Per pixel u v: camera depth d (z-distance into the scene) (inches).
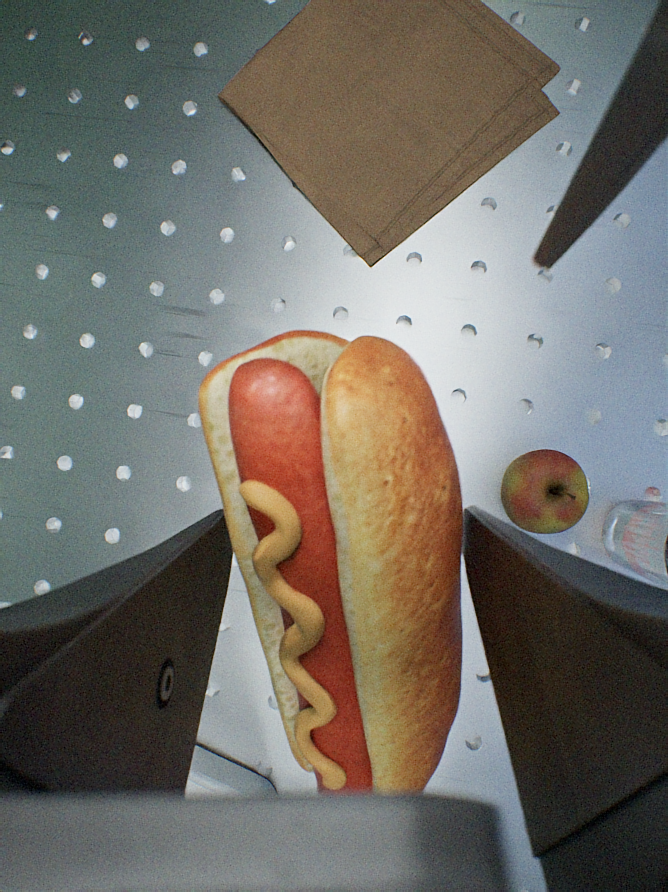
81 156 19.17
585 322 17.50
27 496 18.69
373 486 4.17
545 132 17.92
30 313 19.02
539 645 3.66
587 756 3.04
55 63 19.44
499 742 17.05
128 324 18.71
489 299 17.78
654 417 17.18
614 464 17.20
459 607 5.62
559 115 17.91
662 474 17.07
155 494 18.33
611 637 2.71
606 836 2.96
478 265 18.32
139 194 18.93
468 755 17.10
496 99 17.93
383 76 18.27
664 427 17.49
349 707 5.76
